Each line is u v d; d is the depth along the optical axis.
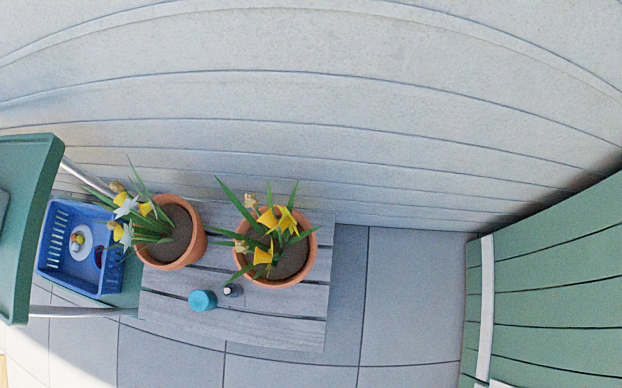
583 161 0.486
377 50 0.339
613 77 0.242
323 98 0.451
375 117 0.486
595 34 0.198
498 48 0.288
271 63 0.381
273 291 0.721
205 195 1.018
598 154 0.441
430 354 1.014
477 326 0.915
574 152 0.463
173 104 0.484
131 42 0.325
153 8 0.267
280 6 0.279
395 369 0.995
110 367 0.930
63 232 0.963
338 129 0.526
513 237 0.801
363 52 0.346
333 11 0.287
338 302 1.099
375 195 0.859
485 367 0.763
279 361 1.009
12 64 0.300
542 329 0.560
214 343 1.021
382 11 0.272
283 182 0.824
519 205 0.822
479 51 0.302
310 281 0.756
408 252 1.174
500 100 0.382
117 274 0.917
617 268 0.349
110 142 0.643
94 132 0.589
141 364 0.956
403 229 1.210
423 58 0.338
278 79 0.406
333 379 0.982
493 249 0.914
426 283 1.126
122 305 0.878
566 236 0.546
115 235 0.427
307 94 0.445
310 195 0.911
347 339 1.045
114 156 0.732
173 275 0.724
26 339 0.895
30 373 0.817
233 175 0.790
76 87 0.402
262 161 0.701
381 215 1.047
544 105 0.361
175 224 0.636
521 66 0.303
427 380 0.971
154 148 0.661
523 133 0.449
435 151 0.571
